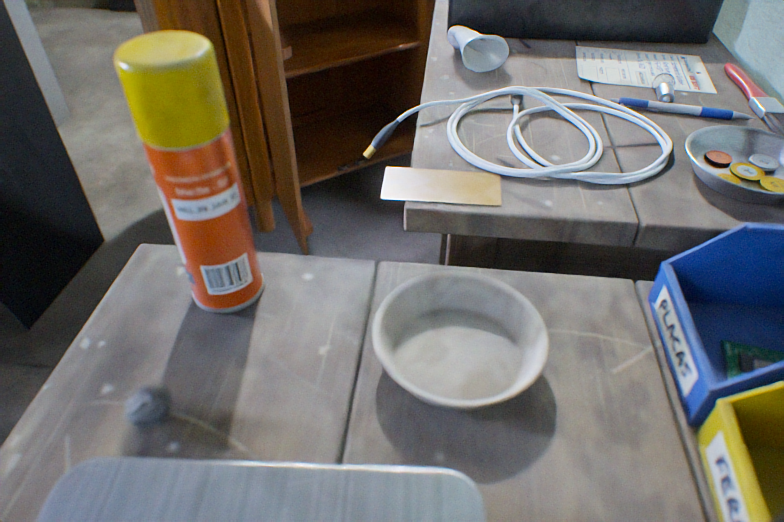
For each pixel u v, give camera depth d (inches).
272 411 13.29
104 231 67.82
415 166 19.79
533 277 16.71
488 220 17.94
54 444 12.64
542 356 13.29
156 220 69.44
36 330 56.15
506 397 12.42
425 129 21.75
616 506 11.62
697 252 14.65
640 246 17.93
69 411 13.27
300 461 12.35
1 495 11.77
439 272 15.41
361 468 11.48
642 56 26.98
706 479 12.06
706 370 12.41
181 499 11.00
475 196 18.36
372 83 79.48
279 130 51.09
